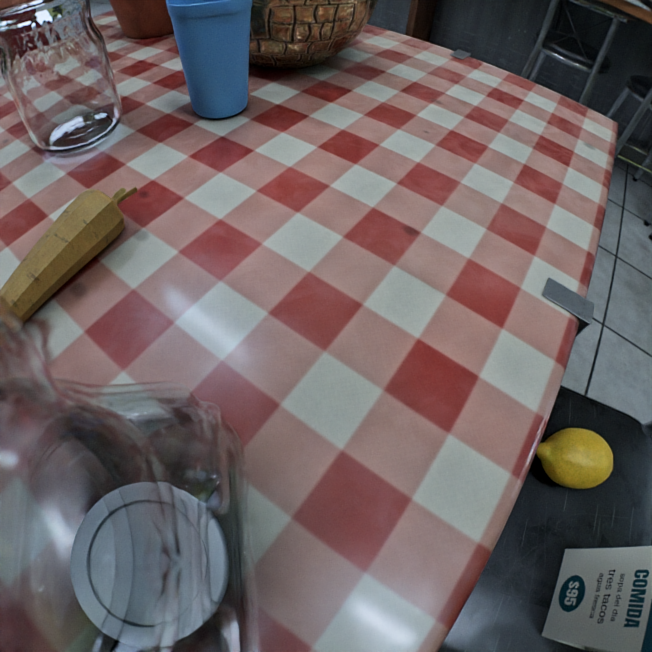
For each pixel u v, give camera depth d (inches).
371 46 17.02
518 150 12.18
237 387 7.06
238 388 7.05
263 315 7.97
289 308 8.09
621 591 10.70
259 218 9.59
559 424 18.43
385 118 12.75
